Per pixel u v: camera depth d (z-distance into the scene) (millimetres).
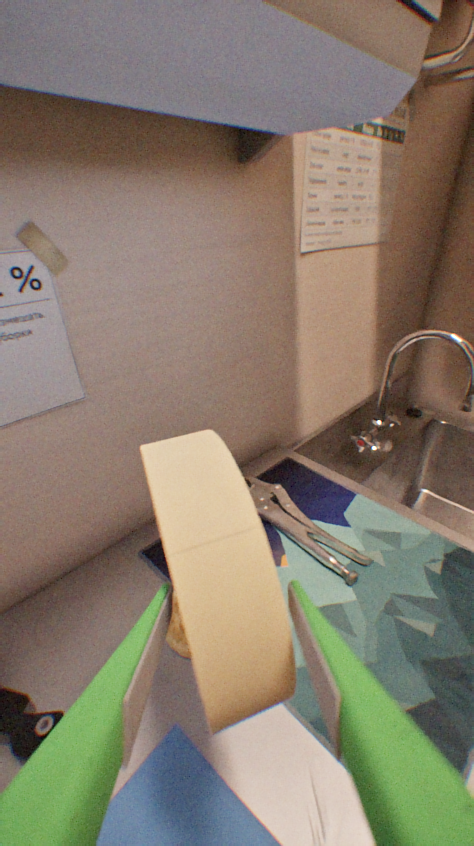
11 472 376
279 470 642
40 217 316
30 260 322
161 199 385
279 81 203
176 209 401
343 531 519
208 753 309
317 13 184
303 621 122
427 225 846
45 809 58
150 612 126
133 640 108
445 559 475
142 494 515
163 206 389
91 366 396
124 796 286
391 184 680
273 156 468
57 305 350
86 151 323
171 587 150
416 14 236
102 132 326
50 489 413
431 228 867
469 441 1008
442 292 977
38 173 304
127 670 94
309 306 636
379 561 474
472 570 460
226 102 233
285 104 240
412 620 405
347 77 226
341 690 87
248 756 307
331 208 583
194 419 535
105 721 77
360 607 419
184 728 324
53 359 365
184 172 392
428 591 436
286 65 197
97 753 70
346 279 687
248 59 182
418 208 787
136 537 515
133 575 461
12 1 122
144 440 484
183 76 187
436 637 389
